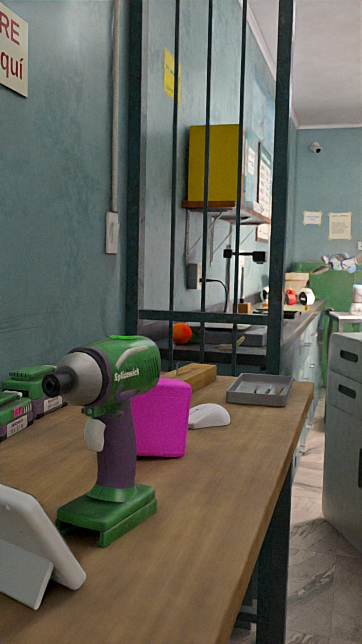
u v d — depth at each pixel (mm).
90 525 621
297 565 2477
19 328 1341
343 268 4528
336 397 2798
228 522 685
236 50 3382
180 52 2384
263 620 1912
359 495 2580
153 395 883
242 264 3858
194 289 2759
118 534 638
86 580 555
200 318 1895
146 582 554
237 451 943
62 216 1509
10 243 1290
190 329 2132
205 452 935
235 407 1229
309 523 2881
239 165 1838
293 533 2770
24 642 463
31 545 517
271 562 1496
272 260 1811
